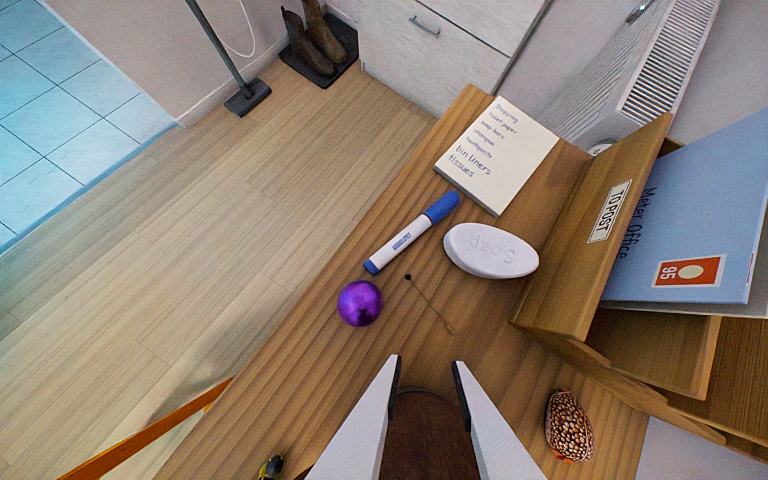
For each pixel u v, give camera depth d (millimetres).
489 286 227
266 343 193
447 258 230
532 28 881
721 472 168
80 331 864
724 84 383
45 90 1098
